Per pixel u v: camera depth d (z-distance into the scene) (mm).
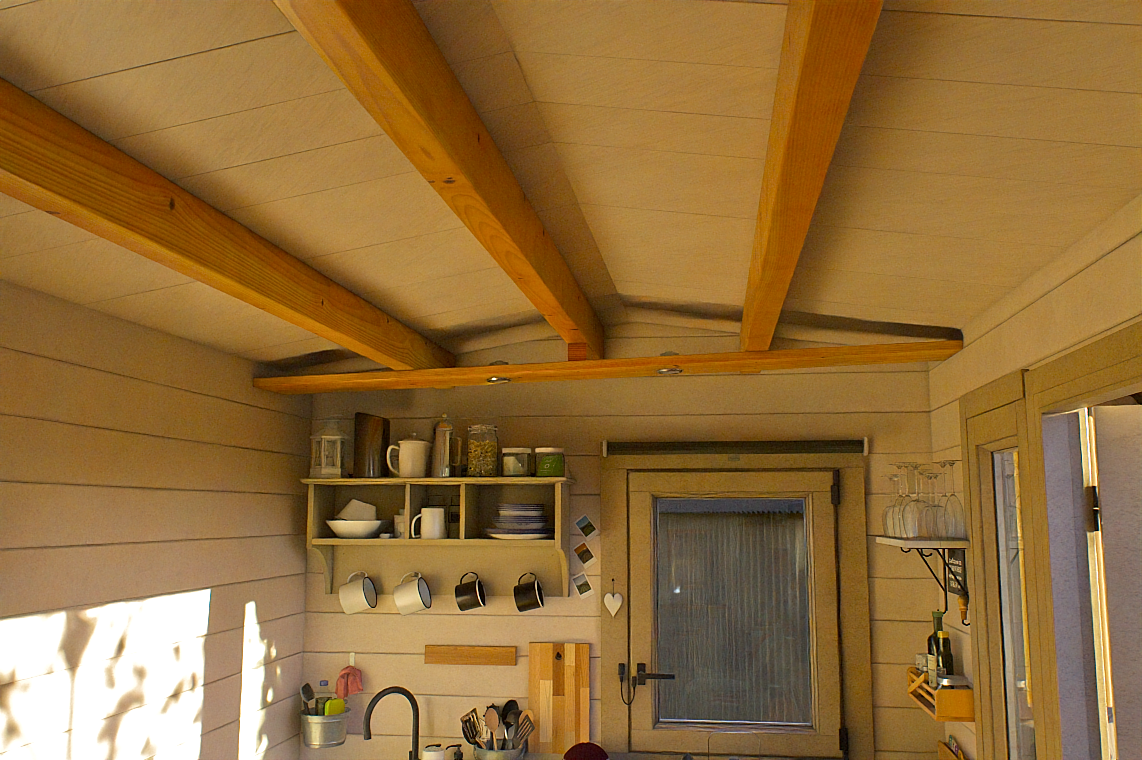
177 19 1296
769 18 1319
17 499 2173
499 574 3593
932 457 3458
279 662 3462
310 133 1691
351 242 2281
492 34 1466
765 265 2024
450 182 1646
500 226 1899
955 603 3163
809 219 1707
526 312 3258
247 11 1304
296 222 2095
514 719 3447
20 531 2181
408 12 1320
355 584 3565
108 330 2513
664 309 3362
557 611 3561
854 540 3439
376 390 3762
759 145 1773
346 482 3489
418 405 3733
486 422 3688
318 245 2264
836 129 1307
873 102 1534
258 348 3138
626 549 3540
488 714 3454
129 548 2586
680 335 3634
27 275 2142
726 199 2102
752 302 2482
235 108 1560
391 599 3648
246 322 2811
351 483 3491
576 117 1758
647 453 3489
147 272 2254
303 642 3667
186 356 2885
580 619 3548
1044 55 1319
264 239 2147
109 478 2507
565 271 2719
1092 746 2165
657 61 1495
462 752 3458
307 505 3726
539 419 3663
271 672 3398
